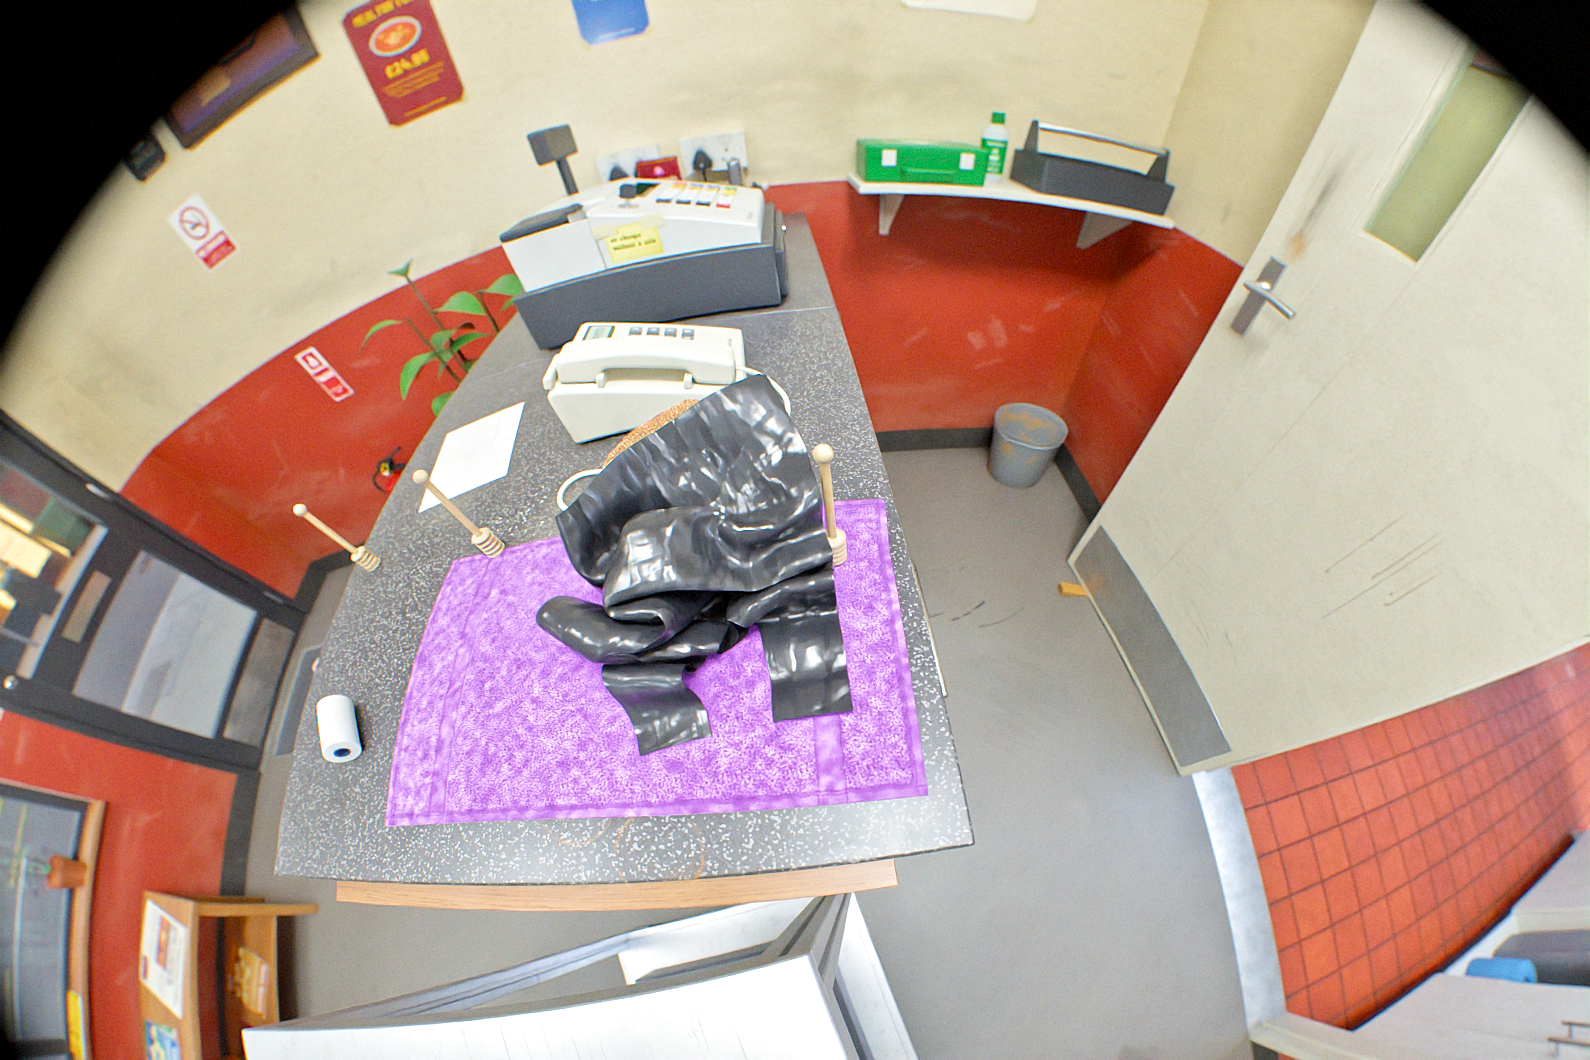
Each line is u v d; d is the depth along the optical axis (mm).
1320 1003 885
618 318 503
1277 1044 774
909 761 282
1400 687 523
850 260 951
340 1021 231
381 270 622
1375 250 297
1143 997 949
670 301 497
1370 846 1059
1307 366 499
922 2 345
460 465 419
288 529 1235
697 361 369
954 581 1432
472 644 318
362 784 274
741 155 635
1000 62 464
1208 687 995
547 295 440
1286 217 380
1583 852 761
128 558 618
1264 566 747
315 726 293
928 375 1352
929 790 279
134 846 585
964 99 553
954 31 404
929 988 985
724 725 292
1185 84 432
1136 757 1205
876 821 272
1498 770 1122
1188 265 736
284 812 260
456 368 970
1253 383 611
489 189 562
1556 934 589
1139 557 1113
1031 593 1417
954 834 268
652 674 263
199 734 908
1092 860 1098
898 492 1589
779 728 291
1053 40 401
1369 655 571
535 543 357
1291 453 601
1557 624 266
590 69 391
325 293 595
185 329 424
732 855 264
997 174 679
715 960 820
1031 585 1429
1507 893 916
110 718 570
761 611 285
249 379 667
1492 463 296
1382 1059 520
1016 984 982
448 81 304
